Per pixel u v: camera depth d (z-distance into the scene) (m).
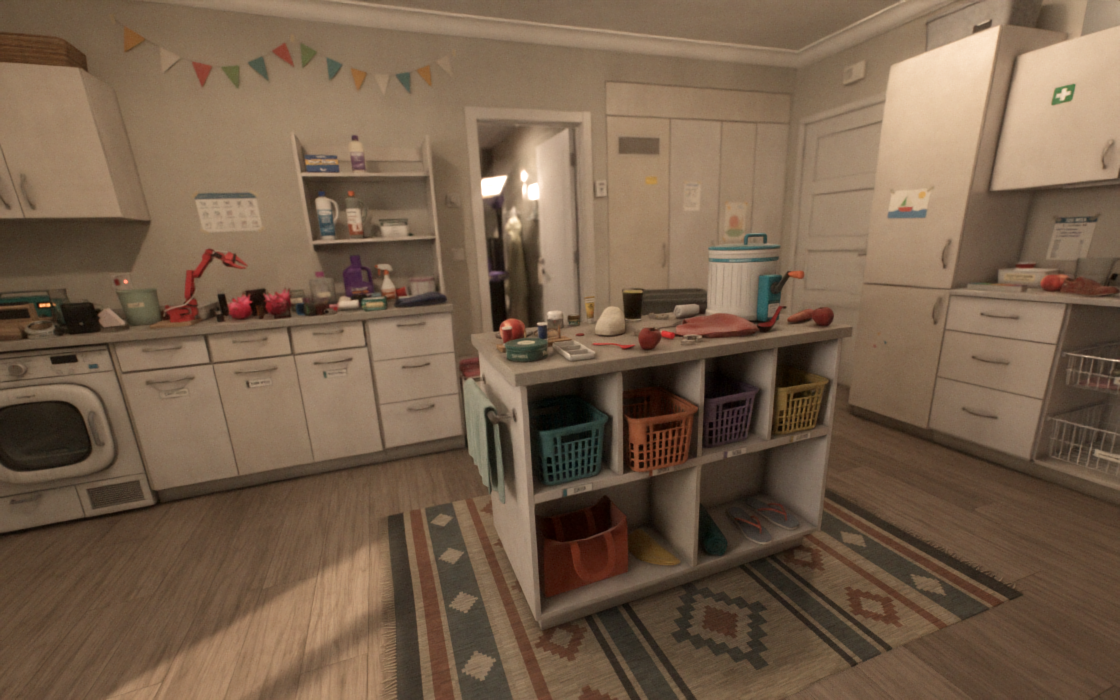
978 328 2.458
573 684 1.371
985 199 2.479
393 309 2.602
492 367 1.605
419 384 2.761
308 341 2.508
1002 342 2.372
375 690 1.388
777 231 4.167
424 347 2.724
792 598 1.650
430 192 2.899
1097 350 2.297
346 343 2.575
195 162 2.676
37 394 2.158
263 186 2.808
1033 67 2.259
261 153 2.769
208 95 2.631
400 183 3.055
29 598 1.856
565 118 3.305
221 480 2.577
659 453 1.553
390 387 2.708
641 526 1.919
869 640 1.473
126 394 2.304
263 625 1.650
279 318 2.468
